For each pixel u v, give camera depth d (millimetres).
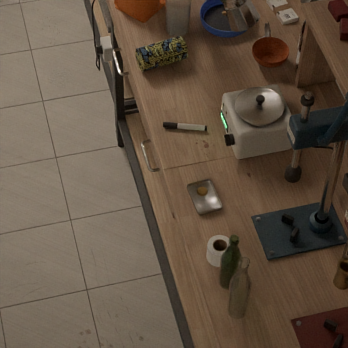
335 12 2523
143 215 3600
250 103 2587
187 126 2697
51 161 3757
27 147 3799
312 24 2528
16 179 3695
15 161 3752
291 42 2948
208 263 2423
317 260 2437
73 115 3915
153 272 3440
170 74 2847
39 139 3828
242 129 2551
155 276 3429
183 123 2704
